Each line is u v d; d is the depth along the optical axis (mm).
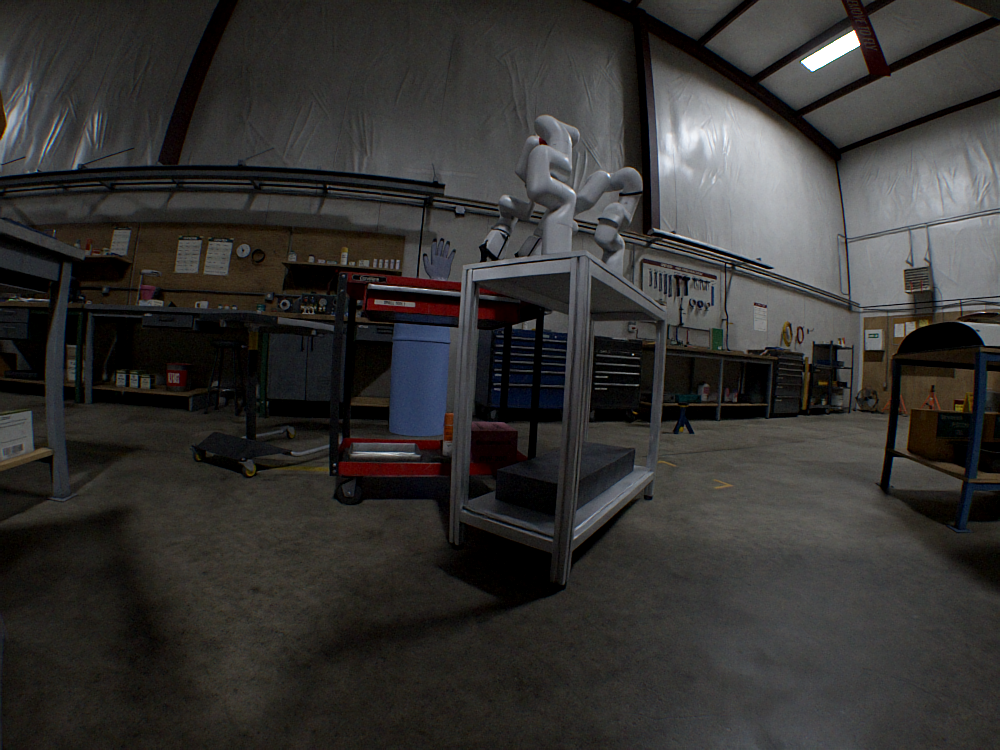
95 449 1396
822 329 6419
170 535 873
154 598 593
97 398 2693
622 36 5191
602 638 717
